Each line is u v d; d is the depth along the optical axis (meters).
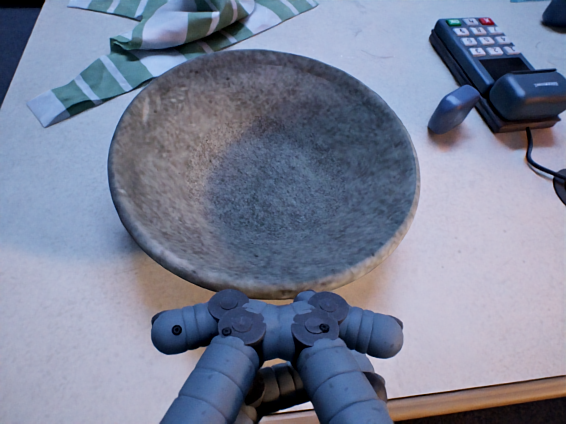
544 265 0.342
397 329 0.134
